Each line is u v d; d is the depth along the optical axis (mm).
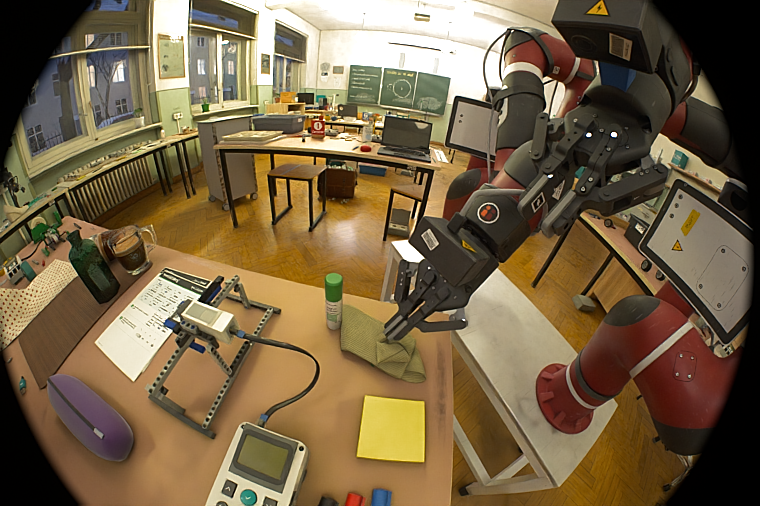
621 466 510
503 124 362
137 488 107
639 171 95
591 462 585
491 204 219
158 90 1769
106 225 1642
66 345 187
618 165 108
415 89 5652
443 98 5659
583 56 92
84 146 1197
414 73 5388
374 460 205
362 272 1548
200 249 1536
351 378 286
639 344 201
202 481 148
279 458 157
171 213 1928
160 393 171
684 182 169
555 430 367
